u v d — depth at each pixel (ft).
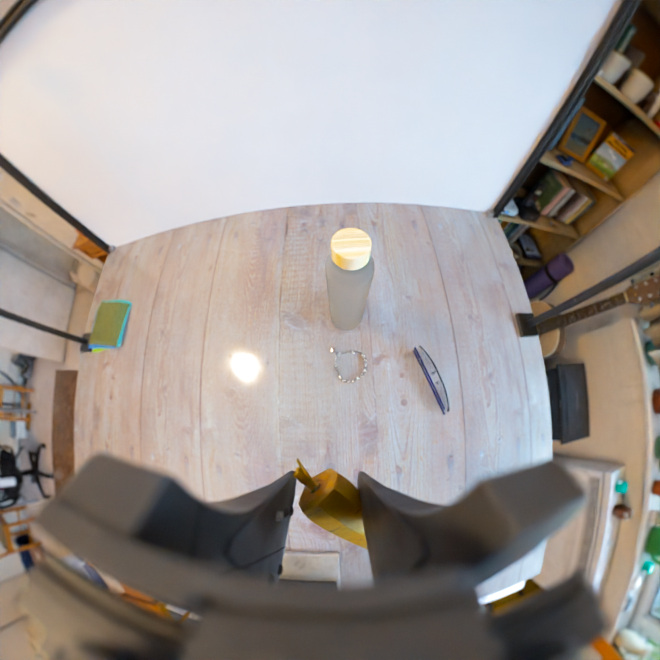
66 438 2.658
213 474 1.274
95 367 1.490
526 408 1.318
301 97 0.912
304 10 0.429
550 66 0.440
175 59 0.526
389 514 0.202
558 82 0.504
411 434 1.323
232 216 1.832
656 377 1.394
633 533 1.004
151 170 1.173
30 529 2.759
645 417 1.414
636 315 1.659
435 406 1.363
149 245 1.814
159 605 1.890
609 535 1.262
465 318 1.512
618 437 1.814
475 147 1.162
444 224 1.744
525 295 1.553
